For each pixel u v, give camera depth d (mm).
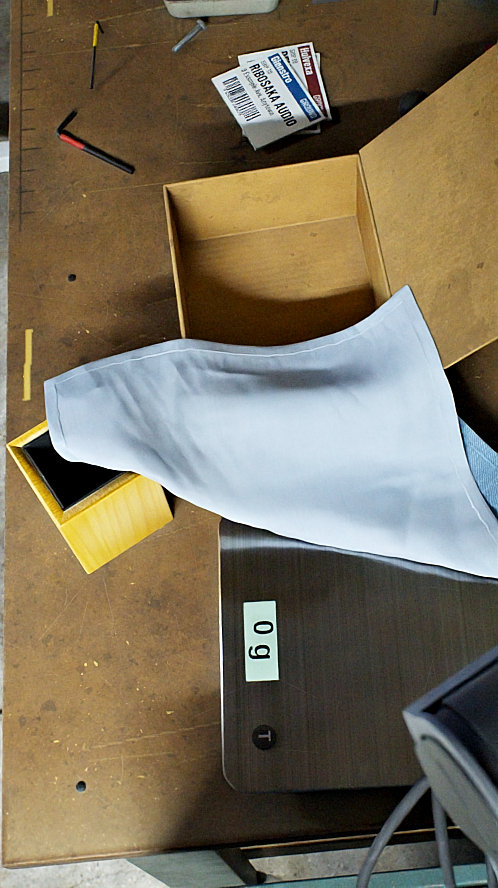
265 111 1108
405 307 896
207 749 858
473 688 335
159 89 1139
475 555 864
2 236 2145
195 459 870
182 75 1145
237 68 1134
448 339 860
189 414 880
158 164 1099
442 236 886
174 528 936
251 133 1098
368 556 884
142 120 1124
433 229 894
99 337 1020
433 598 866
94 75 1154
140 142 1112
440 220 891
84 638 902
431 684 838
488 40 1134
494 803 307
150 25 1177
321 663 851
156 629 901
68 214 1082
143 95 1138
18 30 1188
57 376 907
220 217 1029
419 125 930
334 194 1022
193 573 918
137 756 860
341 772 816
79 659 895
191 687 879
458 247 871
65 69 1160
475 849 1621
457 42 1136
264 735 828
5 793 855
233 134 1108
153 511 905
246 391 888
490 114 876
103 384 882
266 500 882
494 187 858
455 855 1619
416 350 877
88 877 1644
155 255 1054
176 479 853
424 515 882
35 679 891
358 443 894
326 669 849
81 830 840
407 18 1155
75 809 846
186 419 878
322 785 813
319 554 888
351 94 1118
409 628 857
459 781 330
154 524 925
